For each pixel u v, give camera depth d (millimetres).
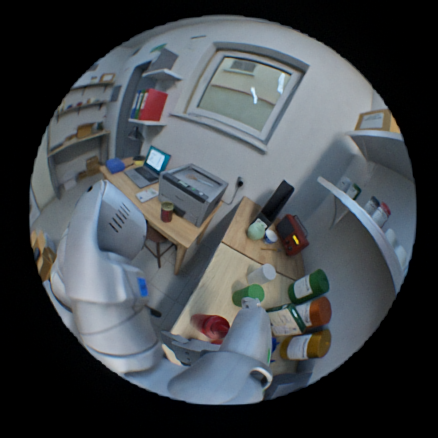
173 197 654
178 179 621
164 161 854
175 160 1035
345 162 509
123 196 80
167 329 599
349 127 352
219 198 813
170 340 65
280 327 238
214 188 765
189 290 993
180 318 230
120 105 830
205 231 1321
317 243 604
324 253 500
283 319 239
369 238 226
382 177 174
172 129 875
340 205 521
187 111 892
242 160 838
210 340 201
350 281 233
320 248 554
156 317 646
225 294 343
